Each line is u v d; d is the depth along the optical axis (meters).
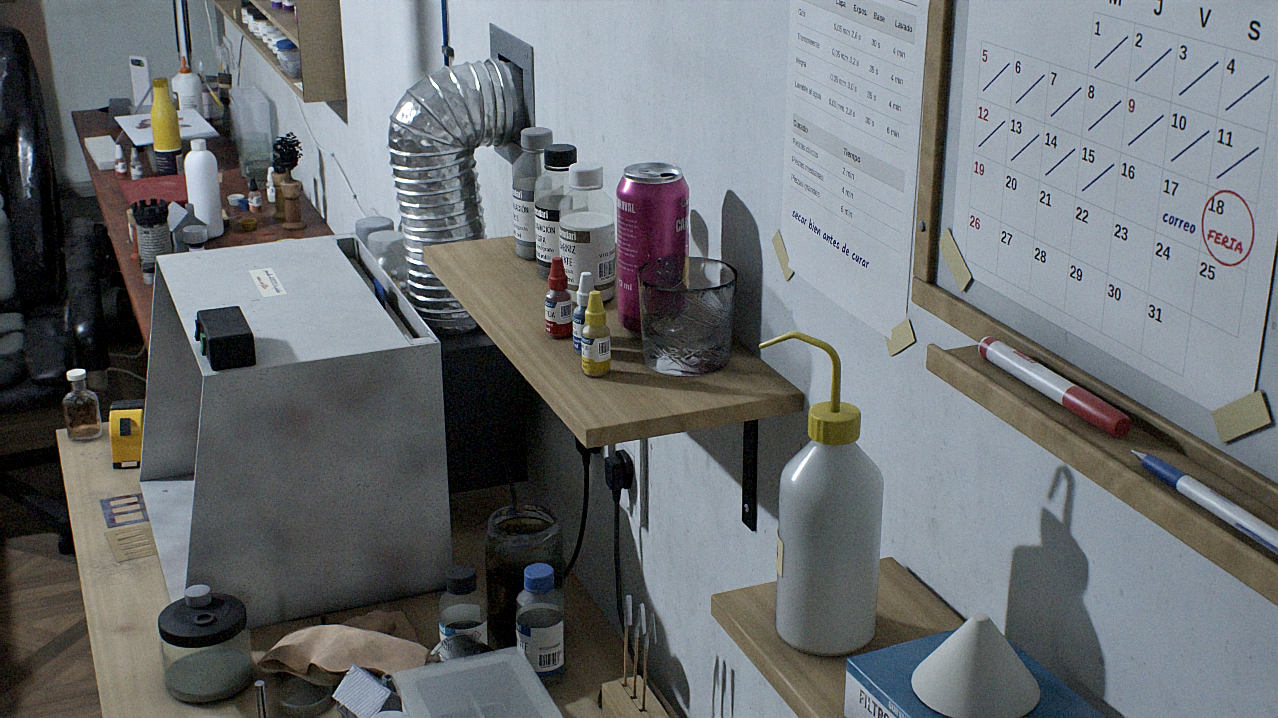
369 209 3.007
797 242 1.367
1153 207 0.915
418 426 1.922
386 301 2.104
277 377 1.834
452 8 2.273
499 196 2.190
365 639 1.809
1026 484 1.100
